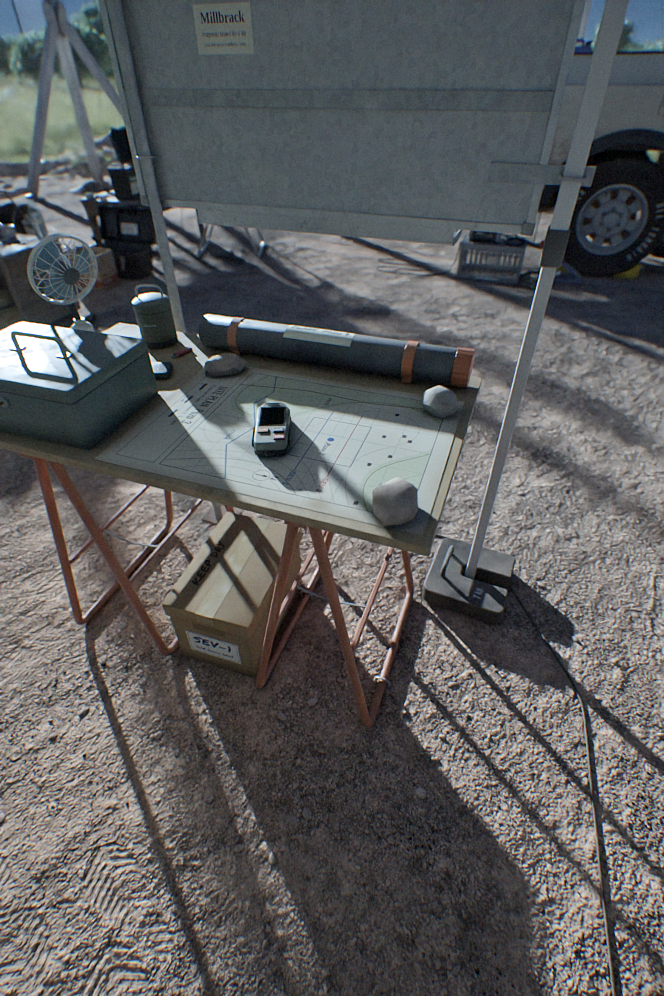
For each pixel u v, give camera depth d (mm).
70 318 3339
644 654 1413
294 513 793
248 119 1033
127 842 1077
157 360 1211
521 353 1095
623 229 3734
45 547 1743
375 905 994
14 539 1774
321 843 1074
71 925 974
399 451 917
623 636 1458
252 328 1172
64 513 1876
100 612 1533
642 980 910
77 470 2075
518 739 1237
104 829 1096
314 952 942
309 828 1095
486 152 930
